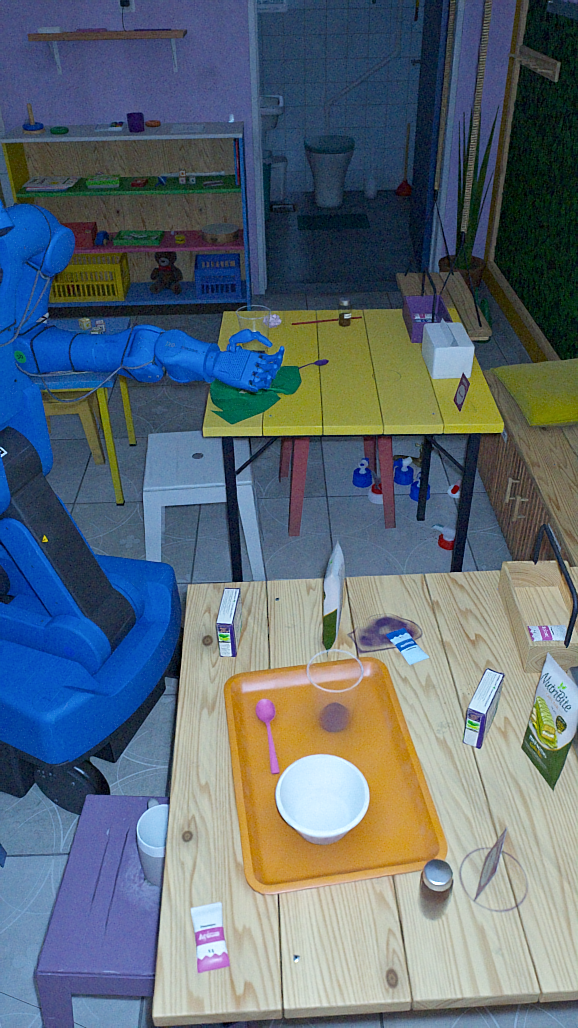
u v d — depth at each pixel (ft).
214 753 3.671
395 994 2.832
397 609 4.426
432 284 7.075
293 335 7.420
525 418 8.221
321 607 4.448
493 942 2.971
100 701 5.680
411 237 17.249
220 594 4.548
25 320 5.358
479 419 6.109
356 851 3.264
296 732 3.752
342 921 3.042
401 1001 2.816
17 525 5.416
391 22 18.542
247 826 3.292
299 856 3.251
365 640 4.235
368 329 7.504
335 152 18.474
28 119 13.081
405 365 6.879
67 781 5.892
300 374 6.770
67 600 5.678
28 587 6.521
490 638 4.235
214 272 13.749
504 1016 5.010
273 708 3.831
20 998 5.138
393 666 4.086
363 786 3.290
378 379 6.674
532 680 3.996
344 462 10.228
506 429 8.348
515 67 12.060
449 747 3.678
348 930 3.015
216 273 13.761
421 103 15.641
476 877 3.175
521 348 12.431
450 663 4.098
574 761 3.606
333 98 19.311
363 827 3.351
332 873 3.184
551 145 10.775
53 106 12.989
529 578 4.494
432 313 7.076
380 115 19.703
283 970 2.904
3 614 5.902
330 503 9.501
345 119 19.738
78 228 13.940
